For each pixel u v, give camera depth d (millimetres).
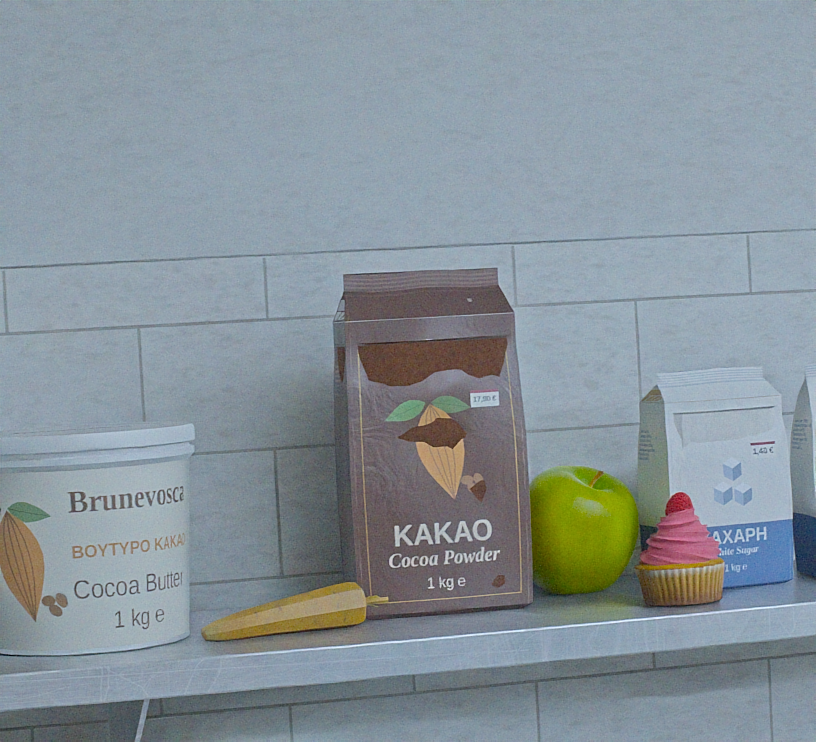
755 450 1779
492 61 1886
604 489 1793
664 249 1923
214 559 1832
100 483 1597
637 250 1918
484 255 1885
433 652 1604
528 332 1895
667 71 1923
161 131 1820
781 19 1948
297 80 1846
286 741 1847
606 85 1910
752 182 1942
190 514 1827
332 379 1855
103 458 1594
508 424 1722
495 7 1886
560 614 1685
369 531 1704
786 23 1950
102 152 1809
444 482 1712
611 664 1914
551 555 1771
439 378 1712
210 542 1831
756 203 1943
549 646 1624
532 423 1896
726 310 1937
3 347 1791
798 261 1953
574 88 1903
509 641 1617
